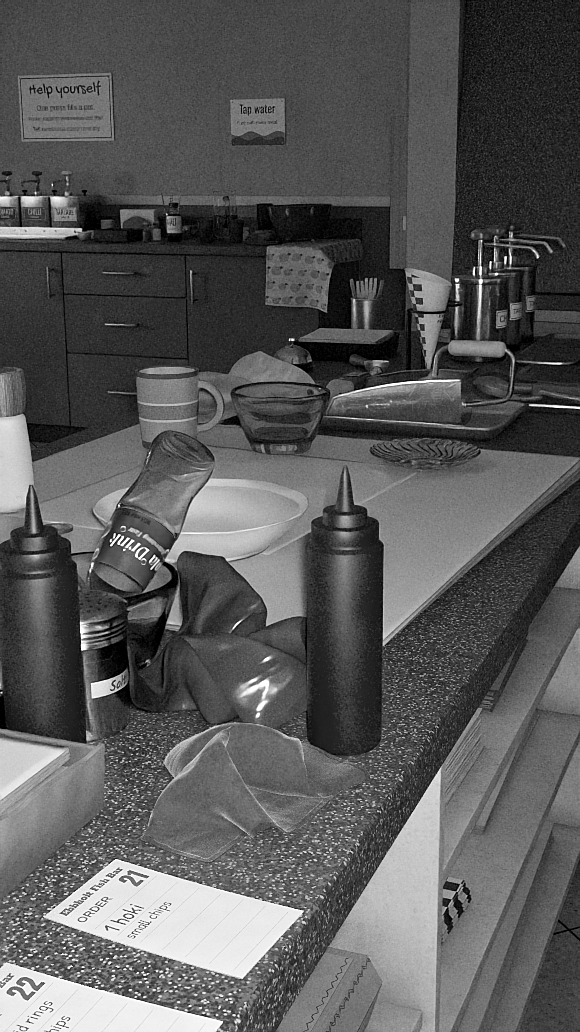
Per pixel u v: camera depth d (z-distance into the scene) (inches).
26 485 60.93
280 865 32.20
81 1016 26.57
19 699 35.50
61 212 239.64
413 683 43.10
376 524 36.84
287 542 56.28
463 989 56.26
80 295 229.75
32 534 34.97
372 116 224.46
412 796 37.83
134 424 84.37
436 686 42.84
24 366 237.47
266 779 35.10
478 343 80.97
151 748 38.58
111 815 34.70
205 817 33.93
